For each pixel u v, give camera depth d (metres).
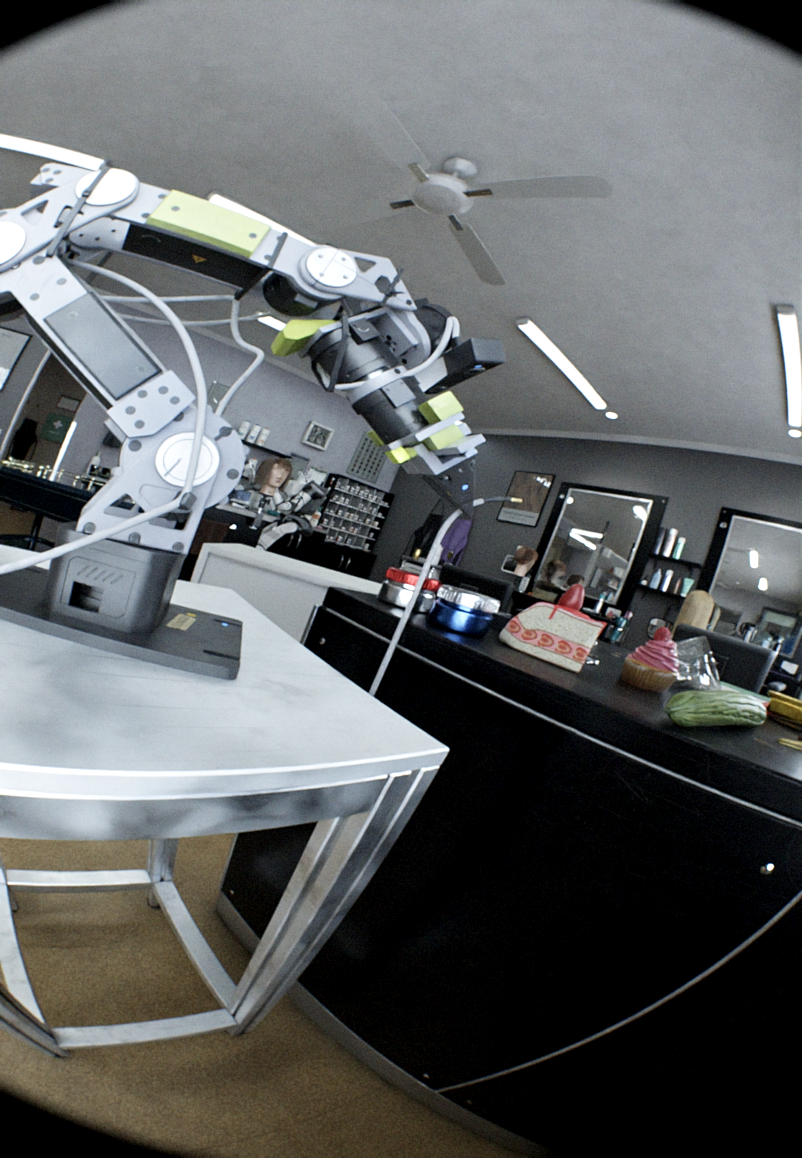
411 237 1.605
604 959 0.198
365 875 0.249
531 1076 0.137
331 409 4.557
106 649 0.229
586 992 0.186
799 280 0.907
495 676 0.367
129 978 0.331
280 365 3.980
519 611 2.406
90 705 0.165
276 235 0.229
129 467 0.235
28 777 0.105
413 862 0.356
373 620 0.488
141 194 0.160
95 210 0.146
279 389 4.098
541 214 1.202
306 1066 0.232
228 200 1.380
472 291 2.007
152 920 0.504
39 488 1.426
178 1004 0.311
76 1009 0.205
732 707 0.276
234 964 0.459
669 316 1.609
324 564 4.795
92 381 0.206
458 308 2.243
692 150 0.547
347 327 0.292
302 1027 0.332
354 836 0.229
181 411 0.247
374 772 0.212
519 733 0.330
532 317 2.108
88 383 0.223
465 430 0.317
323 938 0.258
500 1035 0.198
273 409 4.142
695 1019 0.109
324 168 1.124
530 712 0.332
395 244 1.694
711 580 2.728
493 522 4.257
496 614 0.594
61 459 3.010
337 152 1.006
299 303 0.272
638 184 0.831
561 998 0.195
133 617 0.252
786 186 0.490
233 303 0.292
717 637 1.526
